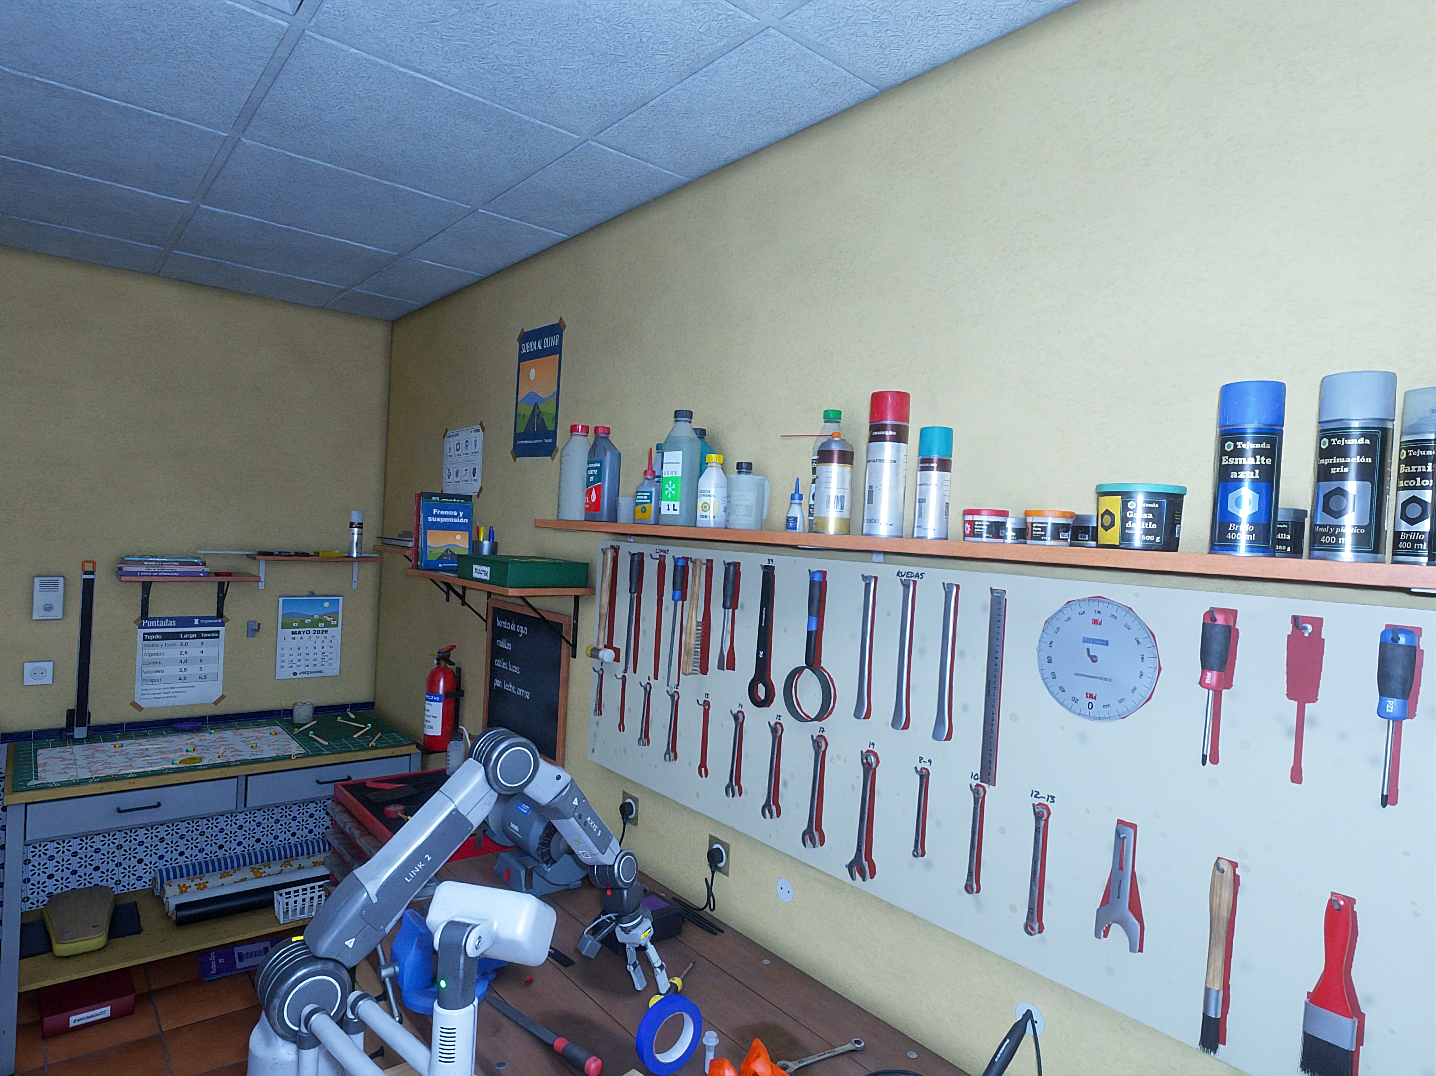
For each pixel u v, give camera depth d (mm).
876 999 1583
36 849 3113
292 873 3347
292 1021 1000
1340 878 1003
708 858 1940
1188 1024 1127
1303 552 1077
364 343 3772
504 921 667
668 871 2096
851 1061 1418
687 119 1779
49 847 3137
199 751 3034
